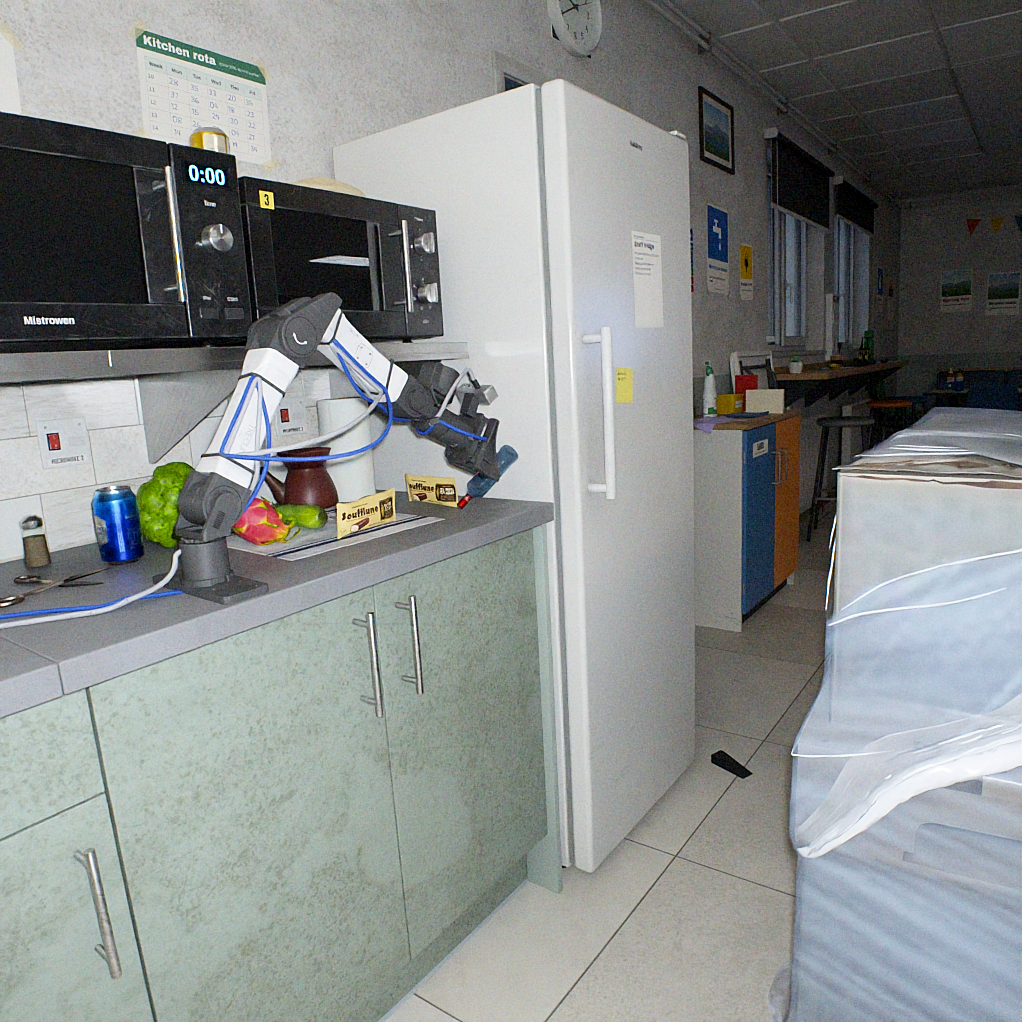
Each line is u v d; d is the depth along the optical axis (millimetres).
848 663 1033
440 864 1381
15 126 879
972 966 957
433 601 1317
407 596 1263
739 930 1557
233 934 1022
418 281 1506
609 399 1492
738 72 3688
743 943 1520
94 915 861
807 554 4431
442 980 1471
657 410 1800
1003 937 929
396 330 1467
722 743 2335
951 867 962
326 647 1128
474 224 1558
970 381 7626
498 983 1457
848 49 3749
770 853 1798
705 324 3678
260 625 984
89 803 851
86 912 854
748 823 1922
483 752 1466
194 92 1488
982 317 7501
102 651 815
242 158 1589
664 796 2069
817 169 5008
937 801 933
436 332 1560
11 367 895
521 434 1587
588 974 1467
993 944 937
